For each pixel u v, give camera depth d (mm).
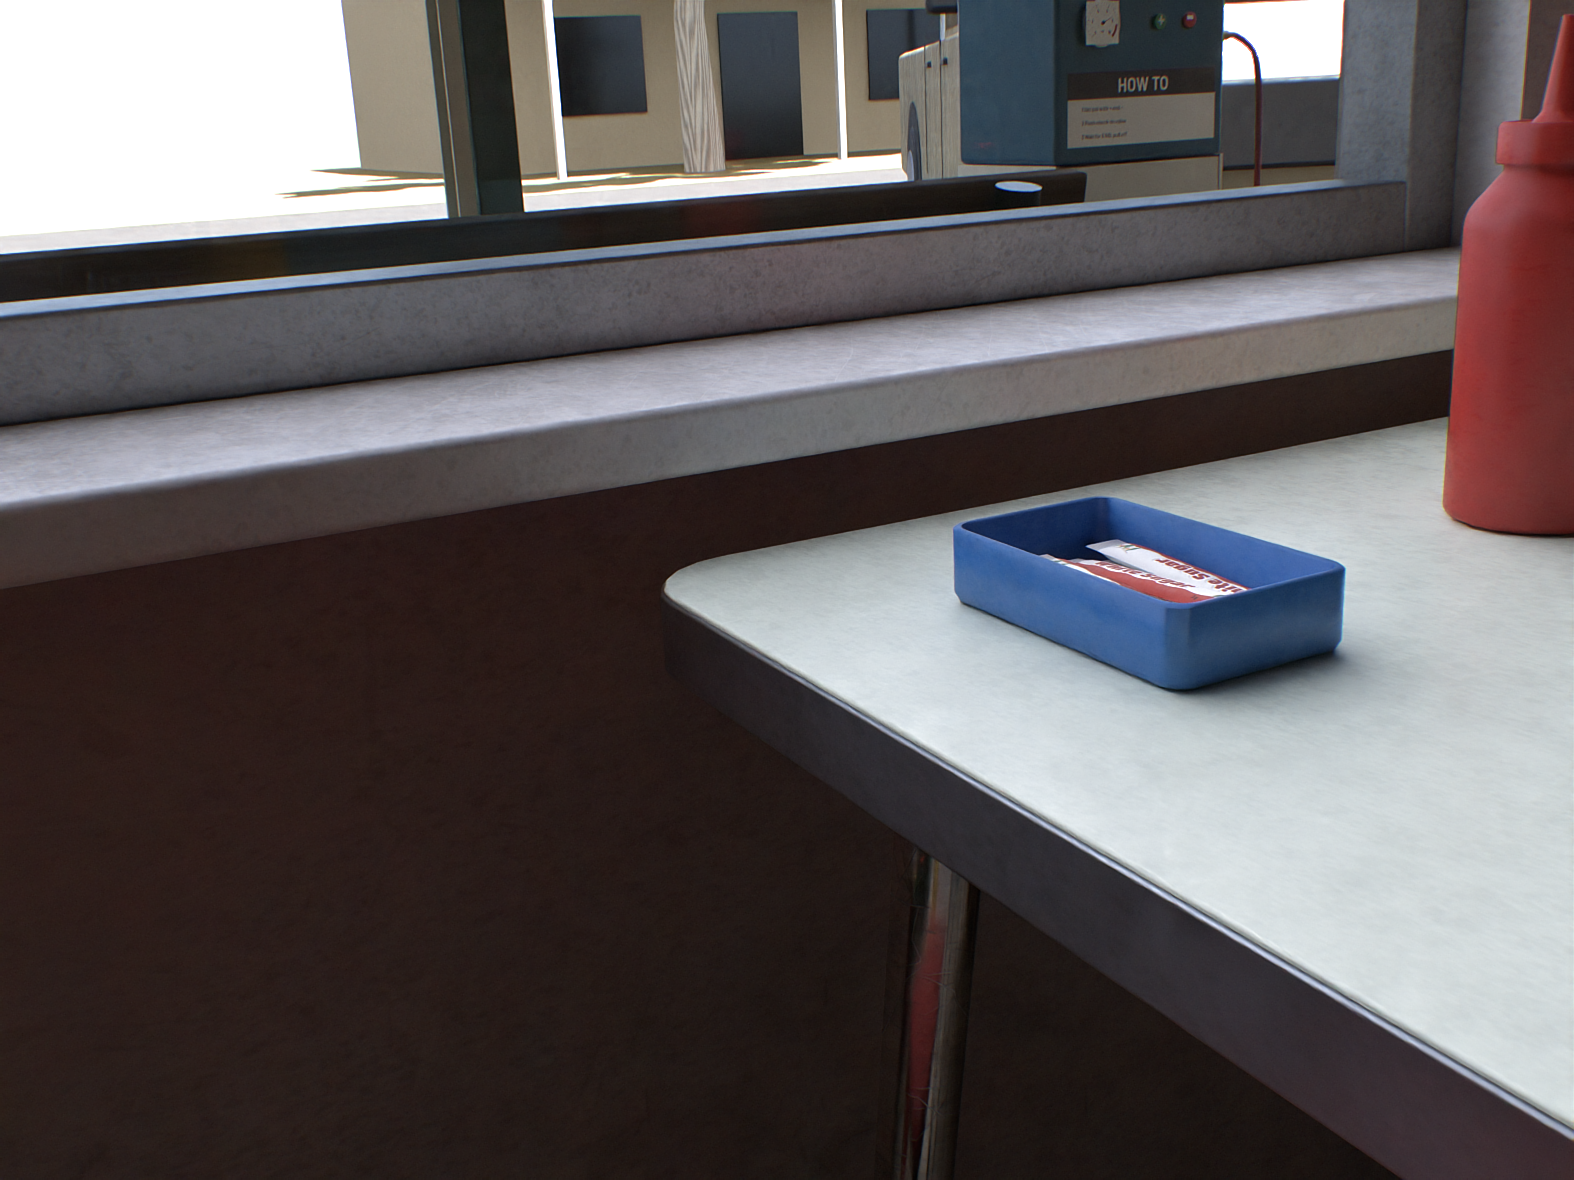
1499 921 342
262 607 698
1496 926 340
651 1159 869
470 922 783
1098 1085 1025
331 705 723
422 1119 796
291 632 707
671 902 836
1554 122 581
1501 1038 301
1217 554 547
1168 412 921
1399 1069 309
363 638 723
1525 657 492
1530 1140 284
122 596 669
